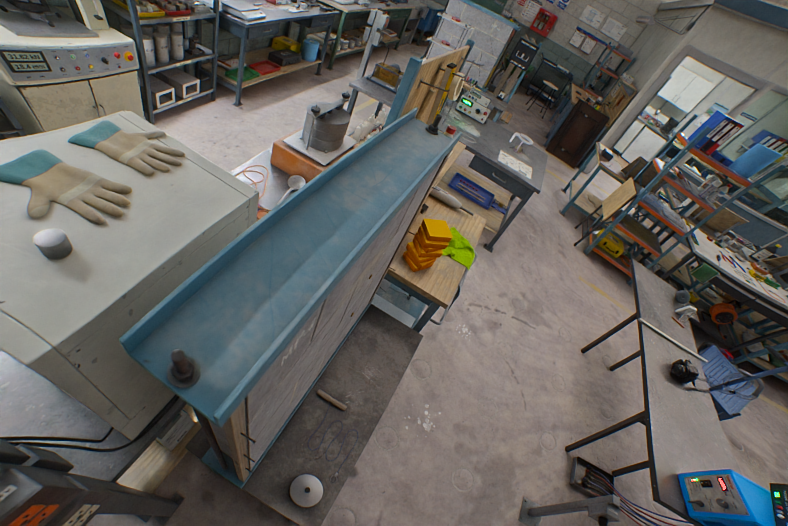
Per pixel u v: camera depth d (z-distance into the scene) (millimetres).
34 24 1832
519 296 2922
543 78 7217
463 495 1759
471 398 2173
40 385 830
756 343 3416
